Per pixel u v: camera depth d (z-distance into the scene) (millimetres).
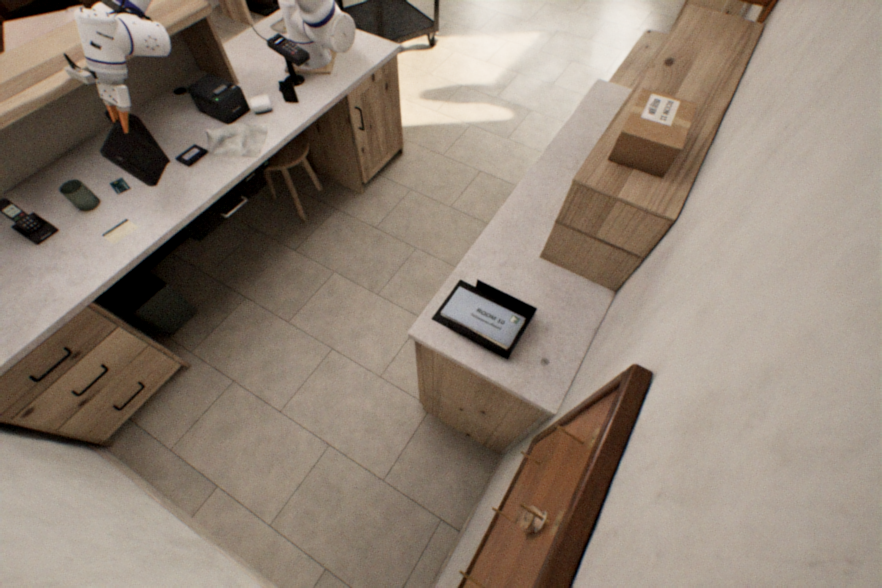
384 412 1947
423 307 2232
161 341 2116
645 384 501
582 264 1224
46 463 1381
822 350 248
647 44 2210
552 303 1221
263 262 2369
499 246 1324
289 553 1661
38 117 1597
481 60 3399
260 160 1742
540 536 512
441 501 1761
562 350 1146
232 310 2211
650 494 353
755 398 286
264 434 1891
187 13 1637
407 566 1643
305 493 1771
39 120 1604
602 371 817
